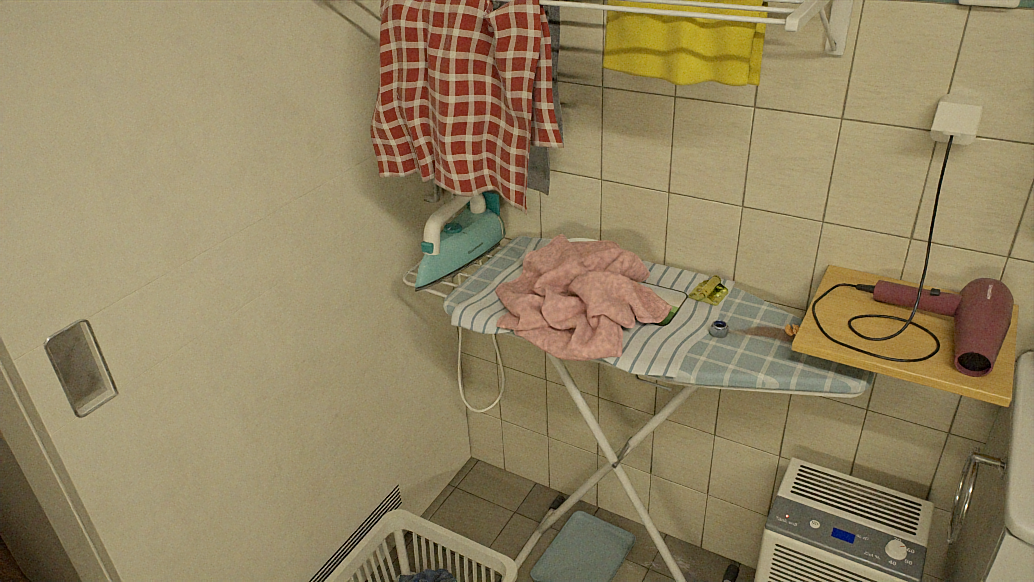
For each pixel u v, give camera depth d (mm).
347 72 1531
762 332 1449
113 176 1155
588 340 1431
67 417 1183
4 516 1827
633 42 1224
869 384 1333
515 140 1298
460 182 1349
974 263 1371
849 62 1314
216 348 1407
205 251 1335
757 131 1453
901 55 1270
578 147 1668
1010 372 1215
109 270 1185
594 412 2040
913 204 1375
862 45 1292
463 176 1345
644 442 2001
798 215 1492
